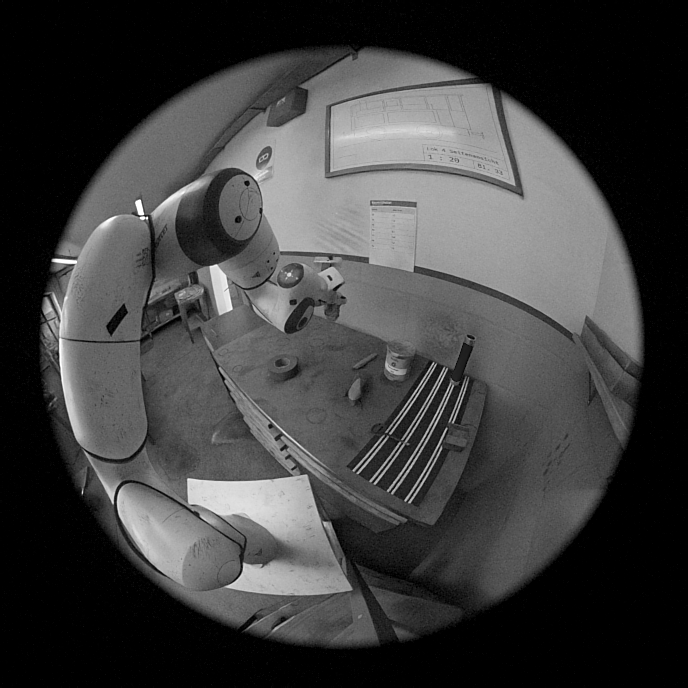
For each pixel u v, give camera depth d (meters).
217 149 0.955
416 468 0.445
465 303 0.657
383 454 0.493
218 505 0.316
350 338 0.997
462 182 0.415
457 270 0.622
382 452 0.499
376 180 0.620
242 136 0.794
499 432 0.725
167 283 3.413
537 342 0.480
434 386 0.705
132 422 0.070
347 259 0.921
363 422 0.592
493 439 0.761
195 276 3.121
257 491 0.386
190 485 0.337
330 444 0.528
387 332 0.967
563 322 0.348
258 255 0.264
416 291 0.777
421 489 0.389
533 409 0.551
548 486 0.178
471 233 0.514
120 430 0.051
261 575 0.146
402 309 0.859
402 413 0.612
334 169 0.677
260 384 0.728
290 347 0.936
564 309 0.328
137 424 0.077
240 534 0.179
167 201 0.081
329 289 0.560
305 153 0.701
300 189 0.865
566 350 0.359
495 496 0.562
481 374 0.718
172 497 0.085
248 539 0.189
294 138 0.652
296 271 0.437
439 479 0.406
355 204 0.744
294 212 0.976
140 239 0.065
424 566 0.470
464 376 0.740
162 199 1.668
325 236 0.934
